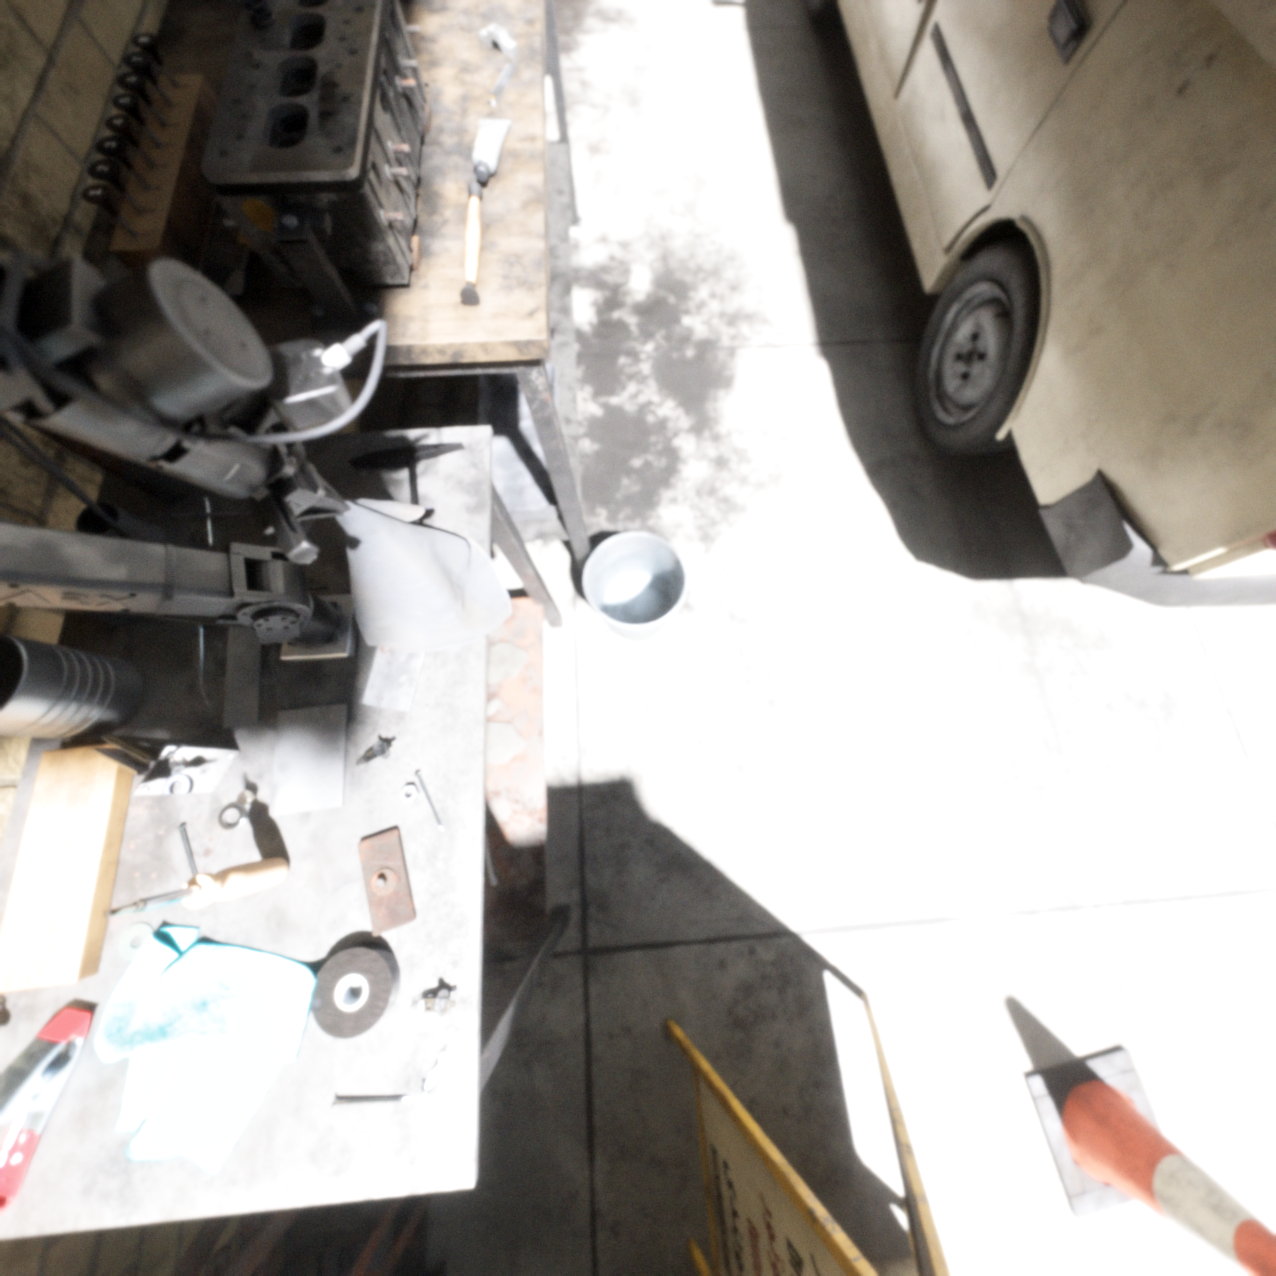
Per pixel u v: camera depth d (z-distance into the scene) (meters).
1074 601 1.512
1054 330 1.099
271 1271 0.911
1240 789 1.363
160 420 0.270
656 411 1.681
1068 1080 1.154
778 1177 0.716
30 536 0.366
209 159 0.535
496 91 0.783
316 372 0.326
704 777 1.344
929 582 1.521
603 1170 1.102
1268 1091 1.167
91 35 0.737
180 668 0.599
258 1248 0.585
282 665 0.603
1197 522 0.896
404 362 0.674
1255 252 0.764
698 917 1.248
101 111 0.744
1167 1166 0.961
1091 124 0.994
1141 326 0.921
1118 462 0.989
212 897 0.442
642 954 1.222
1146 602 1.095
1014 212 1.185
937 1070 1.166
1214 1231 0.870
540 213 0.717
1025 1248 1.077
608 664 1.428
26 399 0.254
